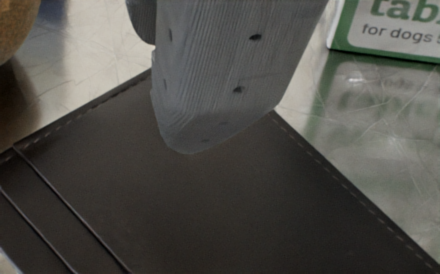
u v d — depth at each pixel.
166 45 0.138
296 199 0.265
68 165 0.262
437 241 0.267
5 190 0.257
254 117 0.146
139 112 0.275
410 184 0.277
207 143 0.158
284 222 0.261
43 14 0.295
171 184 0.263
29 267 0.247
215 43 0.129
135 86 0.280
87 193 0.258
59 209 0.256
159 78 0.146
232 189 0.264
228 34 0.128
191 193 0.262
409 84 0.297
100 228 0.253
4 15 0.251
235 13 0.125
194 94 0.137
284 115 0.285
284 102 0.287
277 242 0.257
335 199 0.267
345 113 0.288
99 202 0.257
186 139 0.153
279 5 0.125
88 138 0.268
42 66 0.284
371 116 0.288
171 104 0.141
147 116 0.274
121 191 0.260
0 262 0.248
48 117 0.274
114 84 0.283
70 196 0.257
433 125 0.290
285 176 0.269
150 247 0.251
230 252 0.254
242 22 0.126
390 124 0.288
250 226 0.259
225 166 0.268
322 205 0.265
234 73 0.134
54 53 0.287
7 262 0.248
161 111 0.149
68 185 0.259
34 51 0.286
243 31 0.128
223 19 0.125
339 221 0.263
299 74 0.294
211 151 0.270
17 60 0.284
